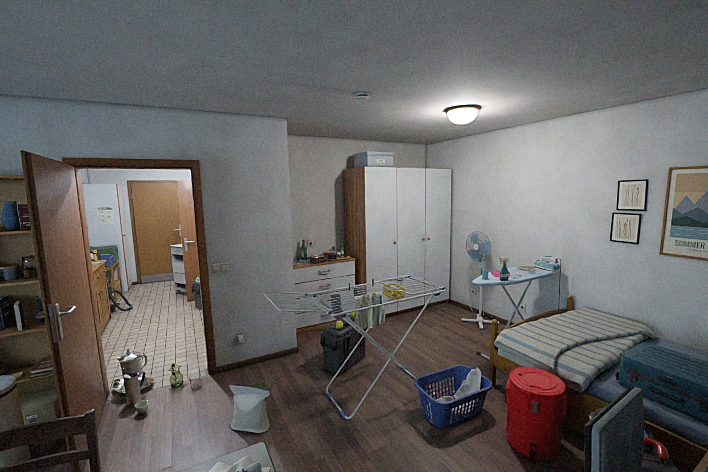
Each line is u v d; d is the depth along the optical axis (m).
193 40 1.543
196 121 2.828
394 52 1.736
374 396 2.729
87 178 5.800
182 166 2.799
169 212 6.511
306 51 1.702
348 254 4.573
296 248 4.304
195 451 2.157
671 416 1.776
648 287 2.805
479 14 1.366
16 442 1.143
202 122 2.852
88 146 2.480
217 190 2.971
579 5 1.297
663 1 1.261
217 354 3.121
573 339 2.516
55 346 1.826
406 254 4.463
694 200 2.493
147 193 6.291
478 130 4.049
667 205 2.639
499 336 2.682
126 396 2.628
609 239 3.046
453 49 1.709
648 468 1.454
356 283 4.430
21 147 2.290
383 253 4.273
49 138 2.362
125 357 2.808
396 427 2.358
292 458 2.092
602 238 3.098
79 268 2.339
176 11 1.291
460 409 2.340
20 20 1.299
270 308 3.333
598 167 3.078
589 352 2.372
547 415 1.978
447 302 4.979
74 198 2.364
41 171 1.811
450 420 2.411
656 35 1.550
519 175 3.813
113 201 5.603
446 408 2.270
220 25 1.413
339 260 4.166
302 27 1.452
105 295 4.393
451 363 3.227
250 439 2.263
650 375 1.908
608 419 1.137
